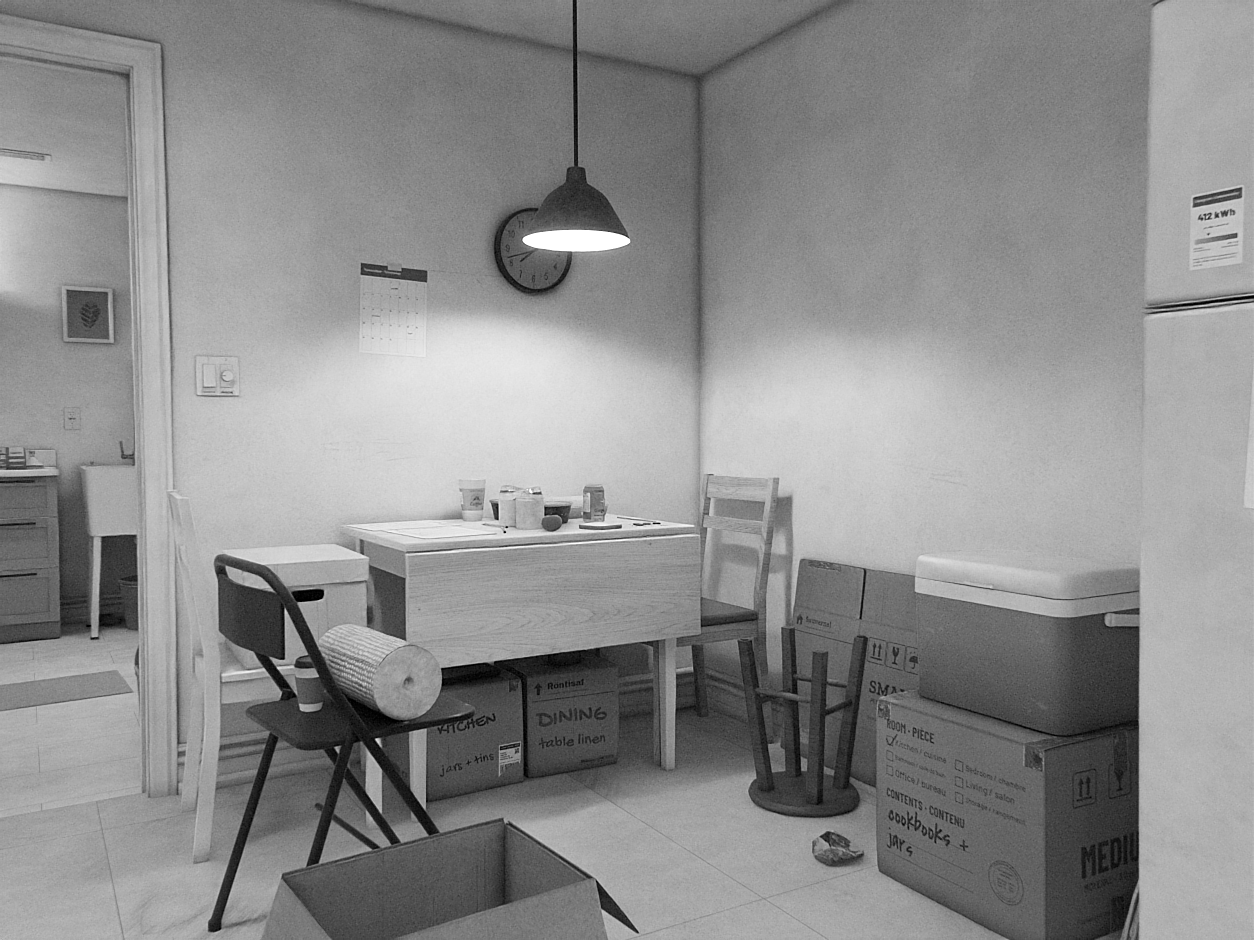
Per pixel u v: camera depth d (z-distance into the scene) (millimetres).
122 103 4100
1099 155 2408
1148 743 1589
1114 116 2374
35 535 5085
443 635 2625
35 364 5508
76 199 5585
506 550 2708
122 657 4744
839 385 3180
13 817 2783
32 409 5506
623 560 2894
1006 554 2387
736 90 3603
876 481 3051
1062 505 2509
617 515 3434
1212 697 1503
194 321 2934
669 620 2980
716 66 3684
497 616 2701
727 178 3659
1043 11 2532
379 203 3196
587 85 3558
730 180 3644
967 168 2737
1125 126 2352
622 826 2664
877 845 2387
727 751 3281
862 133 3072
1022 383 2601
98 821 2742
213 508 2974
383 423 3221
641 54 3564
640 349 3698
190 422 2936
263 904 2247
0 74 3788
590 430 3602
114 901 2275
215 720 2473
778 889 2299
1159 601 1567
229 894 2149
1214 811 1506
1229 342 1470
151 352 2871
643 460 3718
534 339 3481
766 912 2190
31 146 4717
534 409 3488
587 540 2878
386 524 3105
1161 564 1563
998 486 2671
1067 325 2487
